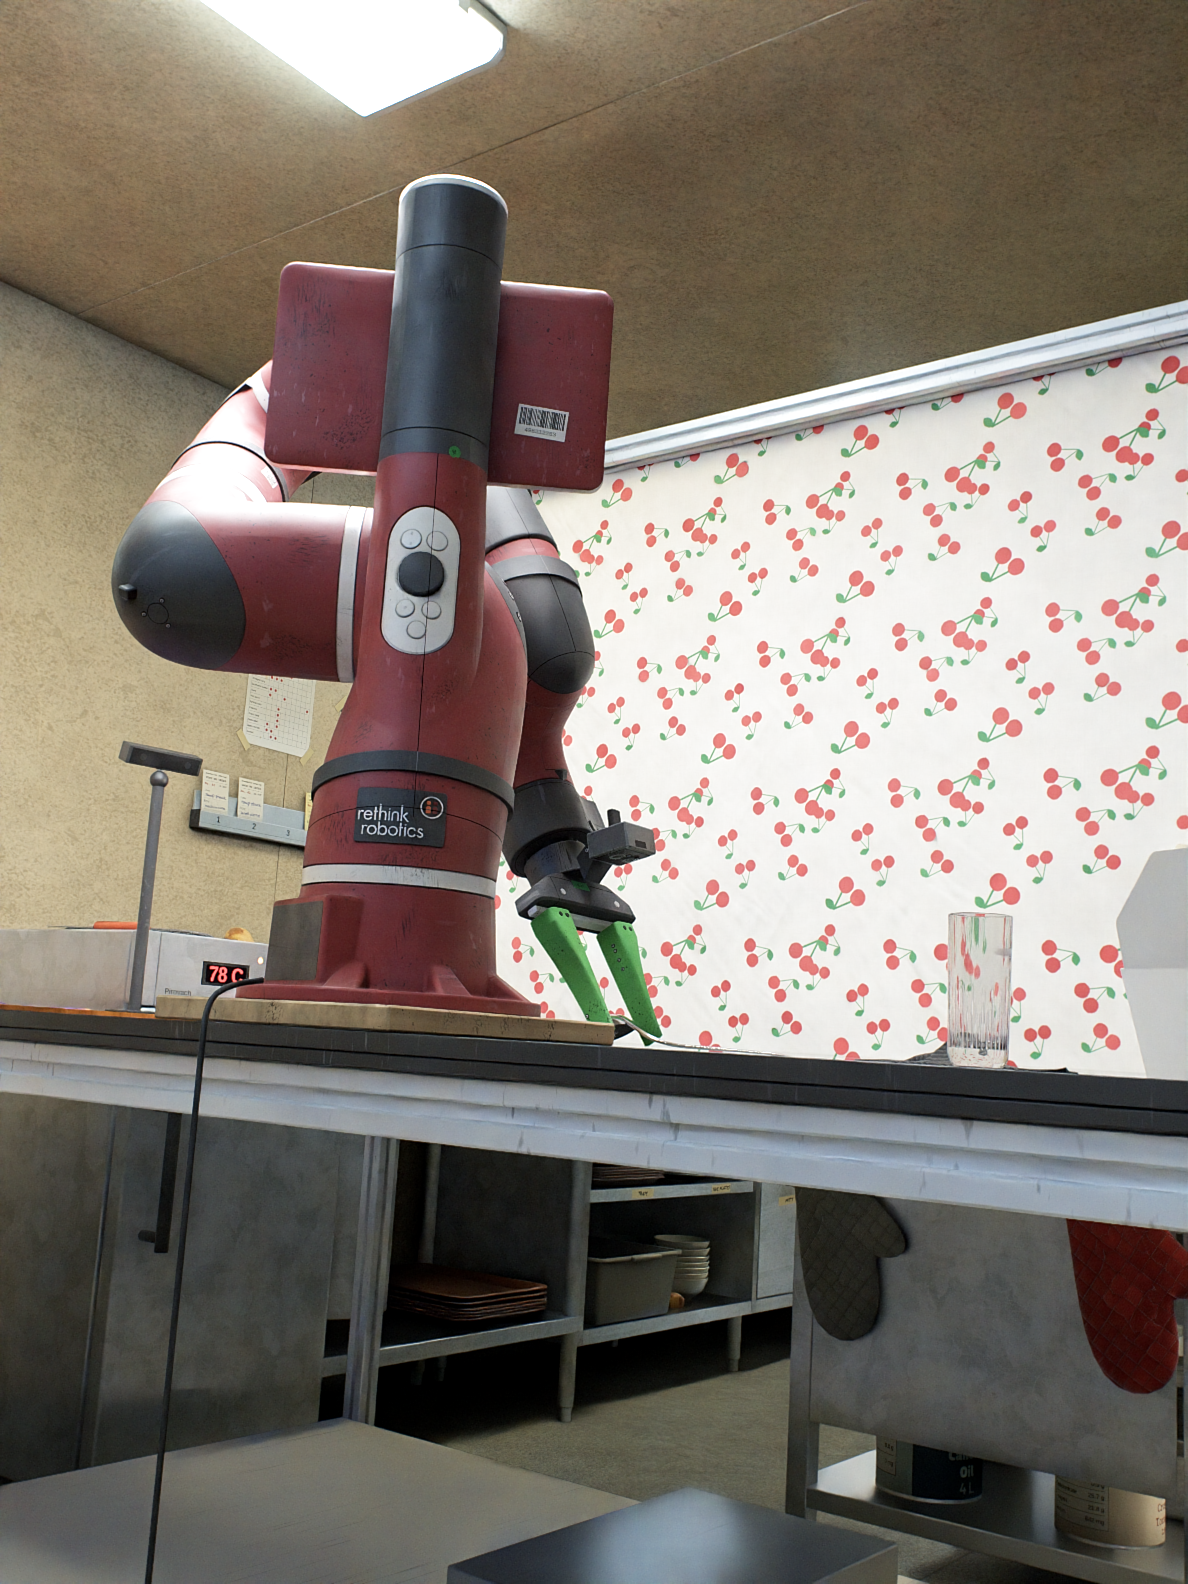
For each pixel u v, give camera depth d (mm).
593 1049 799
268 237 2917
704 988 2304
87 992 2536
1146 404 2032
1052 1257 2233
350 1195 3156
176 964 2522
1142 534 2006
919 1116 694
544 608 1295
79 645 3258
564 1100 819
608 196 2705
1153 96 2339
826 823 2223
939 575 2178
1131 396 2047
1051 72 2297
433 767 1036
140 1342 2414
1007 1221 2281
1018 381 2153
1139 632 1986
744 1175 744
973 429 2183
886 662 2207
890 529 2239
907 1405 2326
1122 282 2889
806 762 2261
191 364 3500
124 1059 1057
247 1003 991
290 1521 1985
